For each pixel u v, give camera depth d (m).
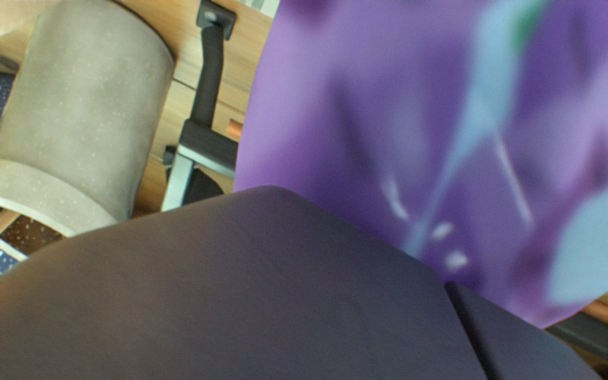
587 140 0.106
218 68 0.860
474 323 0.088
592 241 0.111
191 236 0.071
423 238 0.099
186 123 0.839
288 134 0.099
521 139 0.103
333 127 0.099
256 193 0.087
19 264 0.057
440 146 0.099
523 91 0.101
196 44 0.925
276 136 0.100
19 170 0.862
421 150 0.099
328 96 0.098
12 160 0.868
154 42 0.923
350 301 0.076
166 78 0.943
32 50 0.913
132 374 0.052
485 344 0.085
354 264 0.084
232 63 0.930
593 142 0.106
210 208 0.078
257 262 0.073
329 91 0.098
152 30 0.922
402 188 0.099
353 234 0.091
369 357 0.069
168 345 0.056
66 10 0.909
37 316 0.051
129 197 0.913
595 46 0.102
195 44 0.926
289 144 0.100
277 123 0.099
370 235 0.094
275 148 0.100
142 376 0.052
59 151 0.871
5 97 1.091
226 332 0.061
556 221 0.108
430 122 0.099
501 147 0.102
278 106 0.099
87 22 0.901
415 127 0.099
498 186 0.102
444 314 0.085
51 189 0.859
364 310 0.076
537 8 0.099
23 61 0.920
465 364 0.077
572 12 0.100
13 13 0.805
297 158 0.100
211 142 0.840
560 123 0.104
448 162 0.100
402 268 0.090
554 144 0.105
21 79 0.906
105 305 0.056
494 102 0.101
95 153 0.881
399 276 0.088
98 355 0.051
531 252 0.107
